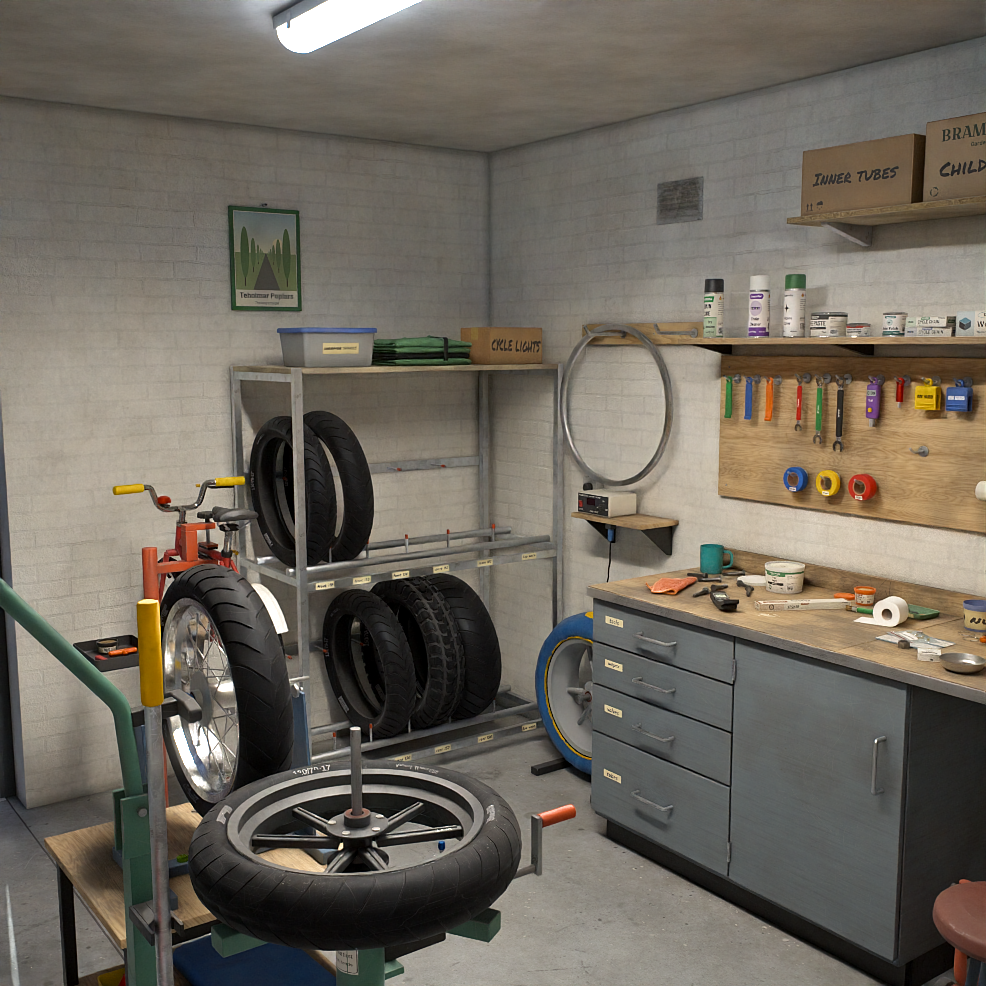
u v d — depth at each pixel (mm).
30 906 3437
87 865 2577
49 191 3967
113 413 4184
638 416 4389
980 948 2248
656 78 3617
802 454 3735
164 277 4240
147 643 1656
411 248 4855
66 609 4162
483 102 3970
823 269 3630
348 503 4109
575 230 4600
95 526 4191
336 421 4192
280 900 1772
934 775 2922
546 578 4950
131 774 1771
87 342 4101
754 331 3638
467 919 1855
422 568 4372
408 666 4309
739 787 3297
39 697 4139
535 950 3179
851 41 3179
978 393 3211
